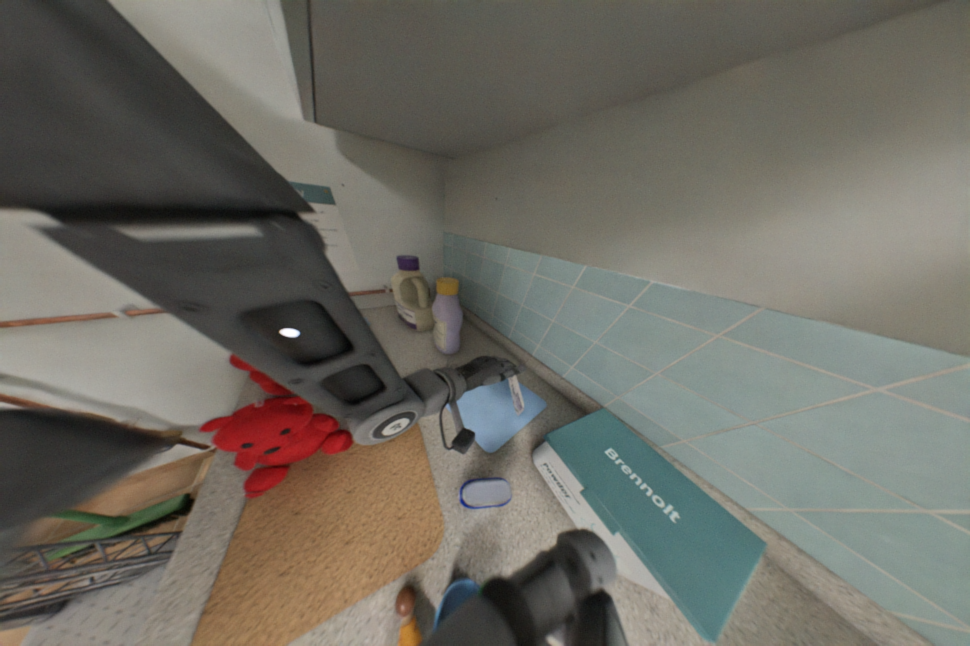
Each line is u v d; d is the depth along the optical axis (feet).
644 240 0.816
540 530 0.806
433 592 0.650
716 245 0.665
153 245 0.187
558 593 0.201
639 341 0.939
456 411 0.773
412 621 0.578
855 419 0.552
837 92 0.448
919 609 0.569
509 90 0.716
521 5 0.432
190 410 2.298
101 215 0.173
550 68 0.597
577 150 0.905
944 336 0.442
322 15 0.502
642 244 0.825
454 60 0.604
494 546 0.755
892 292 0.470
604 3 0.412
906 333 0.473
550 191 1.073
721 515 0.631
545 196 1.106
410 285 1.777
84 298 1.358
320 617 0.589
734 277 0.656
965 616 0.517
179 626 0.561
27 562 1.883
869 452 0.551
